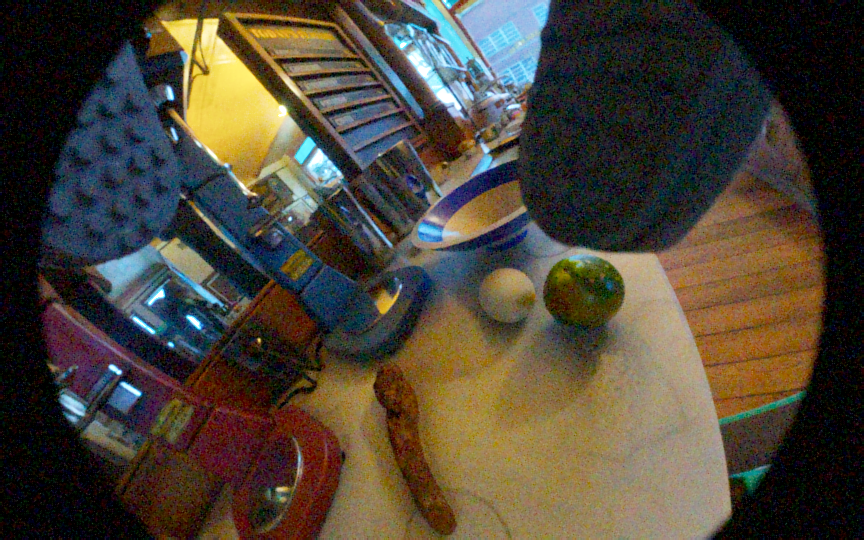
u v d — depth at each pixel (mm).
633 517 53
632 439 77
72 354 87
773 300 452
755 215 647
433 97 867
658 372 90
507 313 160
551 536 65
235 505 143
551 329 153
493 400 140
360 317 286
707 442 55
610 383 103
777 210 563
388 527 102
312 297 303
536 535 68
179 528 140
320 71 509
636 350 106
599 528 57
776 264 491
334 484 135
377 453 153
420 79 819
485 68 3443
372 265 455
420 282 270
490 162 591
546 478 87
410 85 835
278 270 273
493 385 148
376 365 241
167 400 143
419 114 946
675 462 59
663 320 105
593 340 128
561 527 66
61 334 83
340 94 568
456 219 306
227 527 148
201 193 207
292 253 291
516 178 273
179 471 178
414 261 390
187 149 192
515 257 239
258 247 256
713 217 824
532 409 120
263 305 349
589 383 111
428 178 376
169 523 135
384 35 695
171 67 114
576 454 88
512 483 94
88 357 98
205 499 185
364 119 618
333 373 279
